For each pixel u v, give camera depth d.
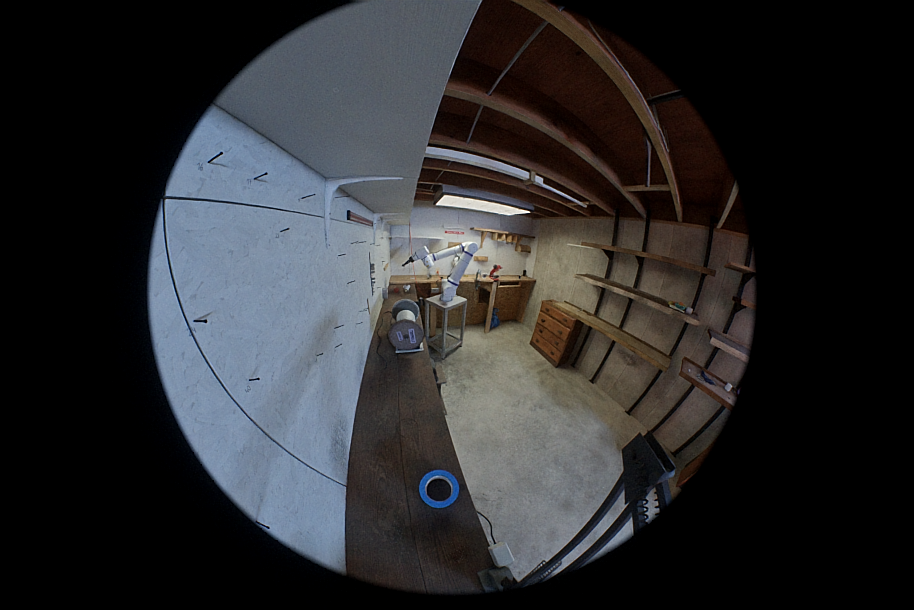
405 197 0.681
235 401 0.079
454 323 3.173
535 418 1.316
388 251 2.177
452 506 0.229
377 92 0.103
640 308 1.149
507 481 0.750
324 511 0.106
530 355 2.366
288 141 0.137
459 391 1.720
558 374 1.911
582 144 0.529
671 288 0.799
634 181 0.748
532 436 1.124
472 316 3.238
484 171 1.205
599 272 1.689
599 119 0.403
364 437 0.407
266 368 0.156
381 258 1.566
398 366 0.798
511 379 1.900
